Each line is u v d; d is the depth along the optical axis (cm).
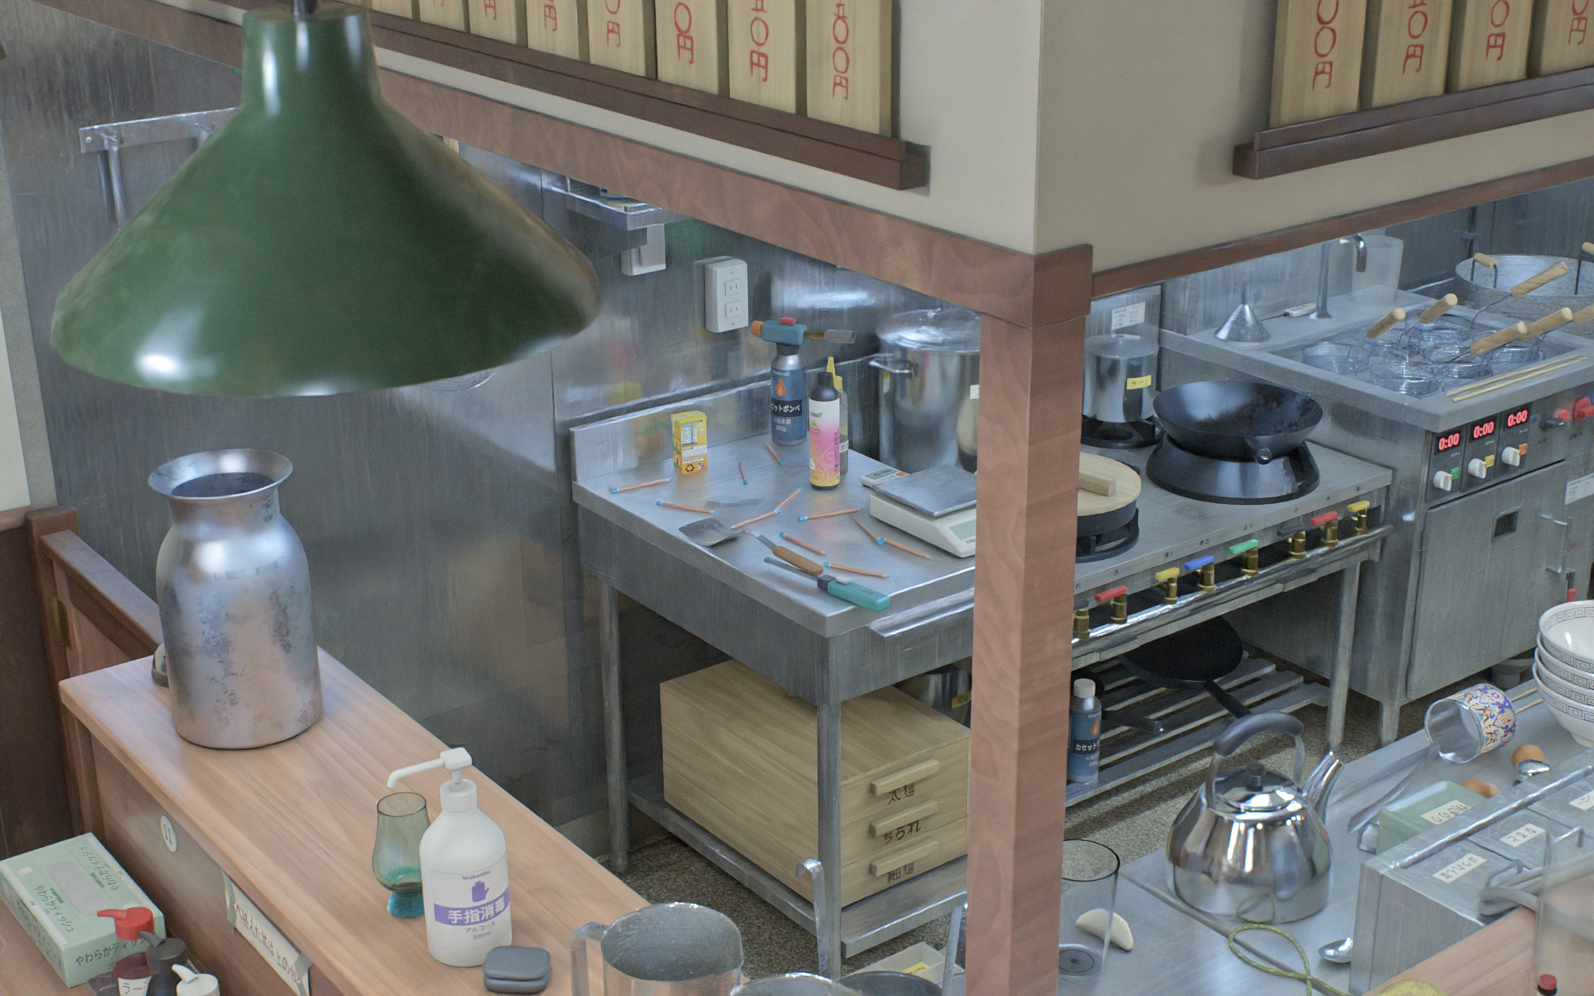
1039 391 131.5
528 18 166.5
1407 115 142.4
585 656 397.3
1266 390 427.1
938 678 413.0
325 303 90.1
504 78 170.4
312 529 354.1
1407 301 481.9
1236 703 428.0
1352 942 238.9
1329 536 410.9
